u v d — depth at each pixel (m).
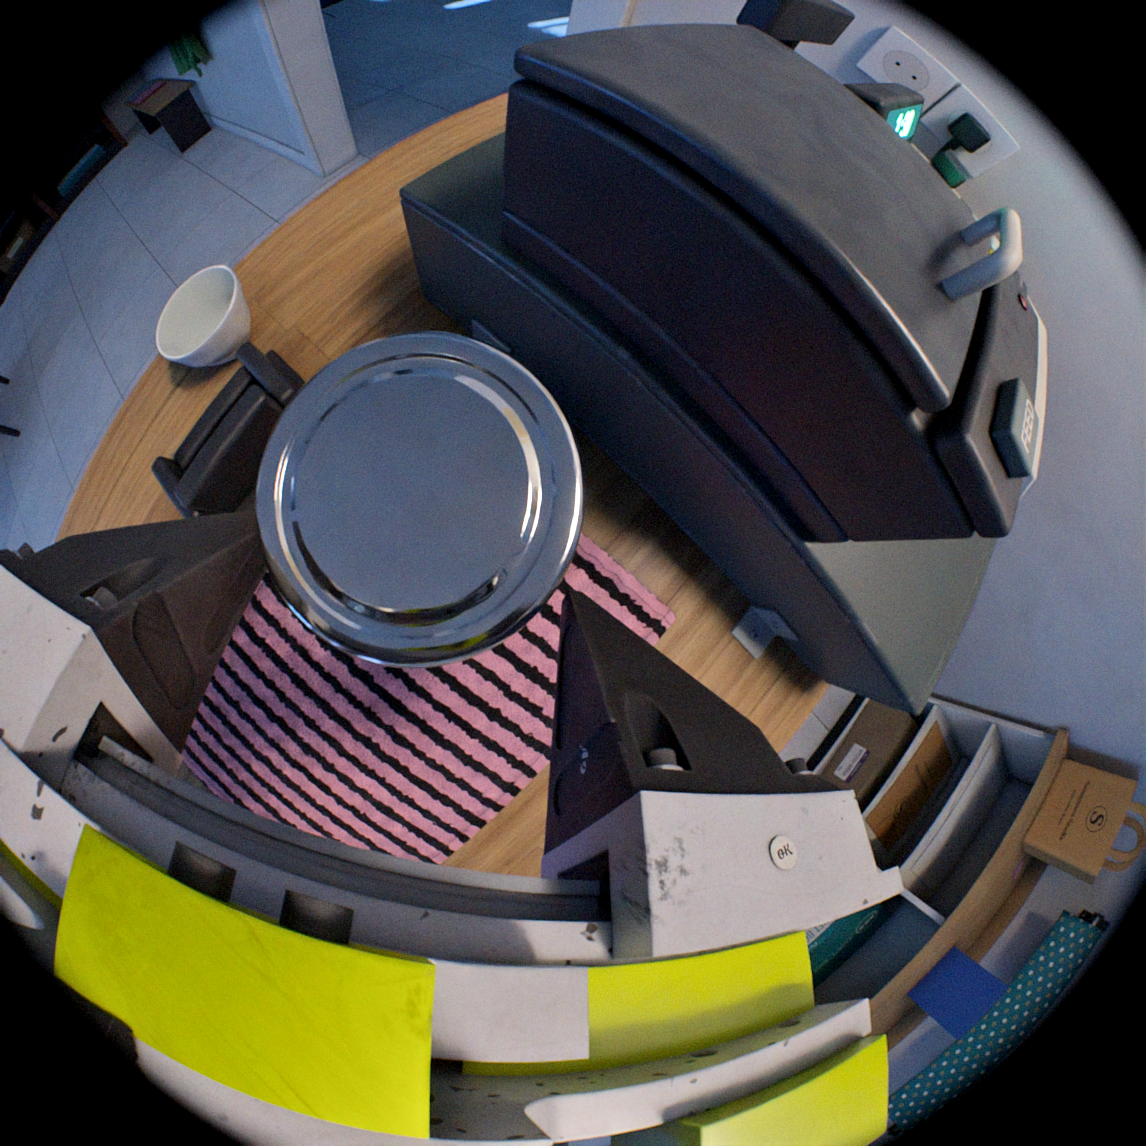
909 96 0.087
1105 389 0.174
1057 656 0.470
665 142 0.068
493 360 0.078
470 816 0.256
